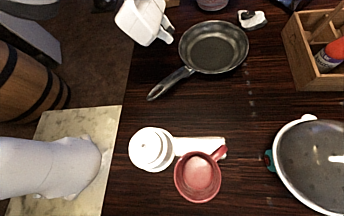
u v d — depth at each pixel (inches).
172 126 14.94
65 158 13.24
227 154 13.16
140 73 18.24
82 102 61.76
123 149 14.75
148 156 11.11
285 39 16.44
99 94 62.09
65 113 20.41
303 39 13.57
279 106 14.14
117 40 73.71
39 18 8.78
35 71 48.63
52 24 87.75
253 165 12.52
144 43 10.78
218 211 11.63
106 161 16.91
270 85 15.11
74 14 88.47
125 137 15.22
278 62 16.02
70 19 87.03
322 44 13.61
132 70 18.62
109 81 64.07
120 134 15.43
